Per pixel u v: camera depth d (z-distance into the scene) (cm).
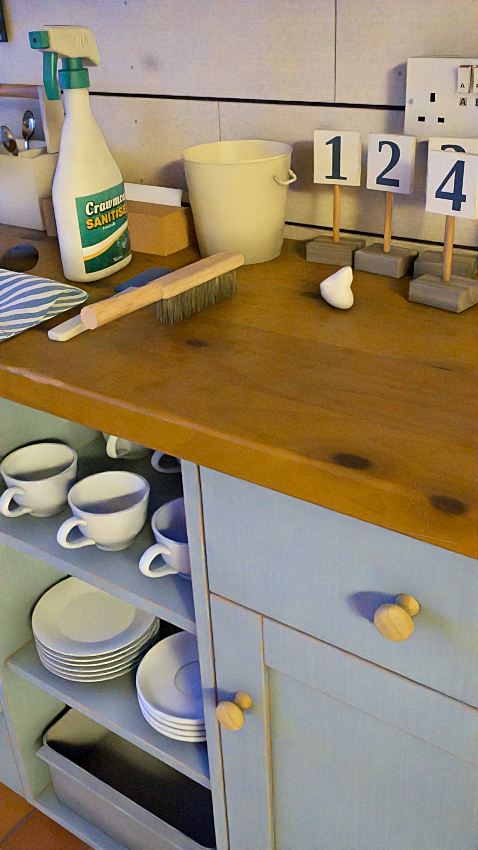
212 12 101.6
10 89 115.2
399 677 66.8
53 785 123.4
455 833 72.1
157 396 69.0
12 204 118.3
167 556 85.6
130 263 101.7
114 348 78.5
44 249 108.7
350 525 62.7
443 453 58.9
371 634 66.5
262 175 93.4
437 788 70.9
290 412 65.5
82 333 82.2
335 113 97.9
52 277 98.2
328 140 92.8
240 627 76.3
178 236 104.7
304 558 67.3
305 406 66.3
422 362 72.6
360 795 77.7
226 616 76.8
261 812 88.1
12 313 85.6
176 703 98.7
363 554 63.2
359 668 69.1
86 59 89.8
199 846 103.9
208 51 104.2
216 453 64.3
